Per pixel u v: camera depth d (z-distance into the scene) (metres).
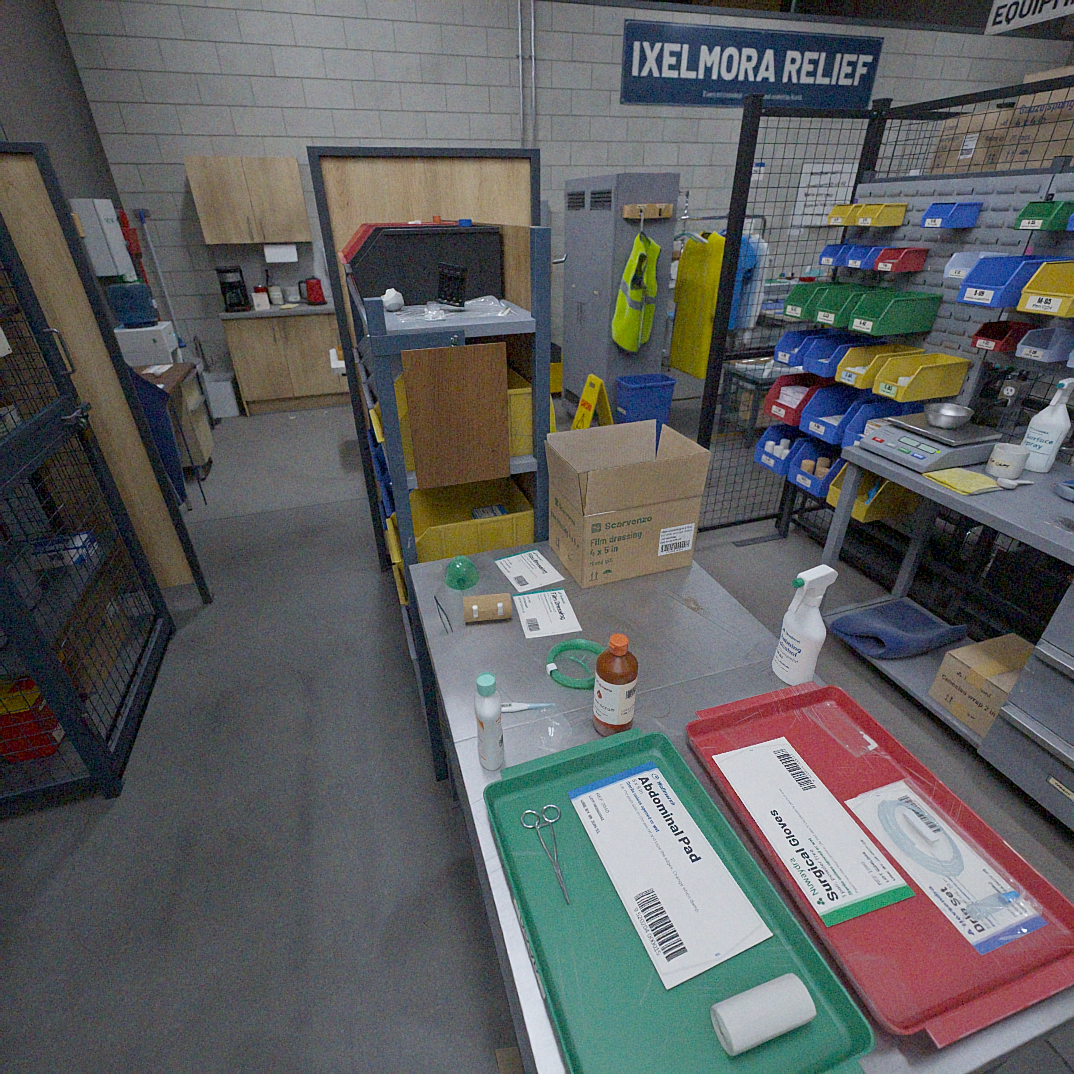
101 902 1.587
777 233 6.654
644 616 1.242
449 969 1.433
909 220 2.430
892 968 0.664
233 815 1.806
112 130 4.527
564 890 0.739
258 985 1.410
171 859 1.688
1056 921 0.704
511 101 5.246
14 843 1.740
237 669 2.381
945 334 2.168
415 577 1.387
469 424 1.306
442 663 1.123
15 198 1.914
